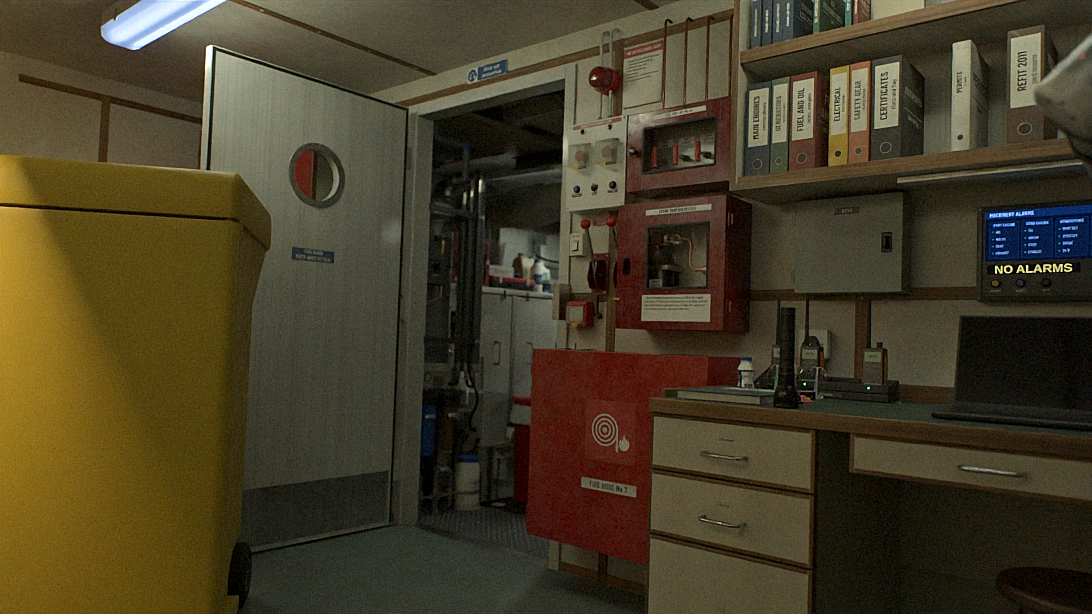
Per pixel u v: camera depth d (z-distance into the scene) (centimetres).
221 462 196.2
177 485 193.0
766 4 222.3
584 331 288.1
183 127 404.1
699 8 262.5
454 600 253.3
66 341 189.1
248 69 293.9
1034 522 188.4
